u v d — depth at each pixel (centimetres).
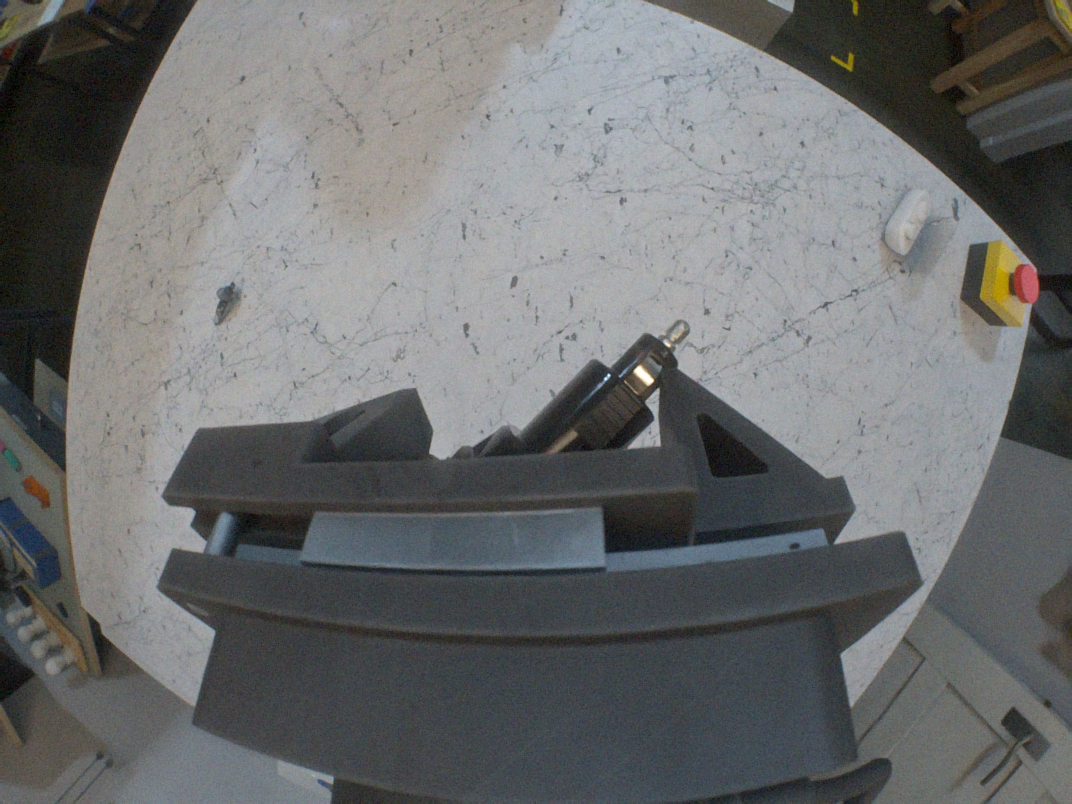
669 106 34.2
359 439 8.5
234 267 37.5
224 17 33.0
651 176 35.3
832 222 35.1
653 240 36.1
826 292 36.0
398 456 10.2
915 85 108.3
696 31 32.8
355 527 5.9
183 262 37.5
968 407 36.8
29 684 45.9
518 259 36.7
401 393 11.2
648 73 33.8
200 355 38.8
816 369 37.1
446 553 5.5
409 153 35.6
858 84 110.8
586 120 34.8
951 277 34.9
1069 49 38.8
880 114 112.0
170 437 40.3
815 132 33.8
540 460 6.0
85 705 55.0
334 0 33.0
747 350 37.1
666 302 36.8
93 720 53.3
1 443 54.3
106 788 40.4
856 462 38.1
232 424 39.7
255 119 35.2
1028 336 119.6
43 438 61.7
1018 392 123.3
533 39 33.6
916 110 110.2
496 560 5.3
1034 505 72.7
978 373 36.2
